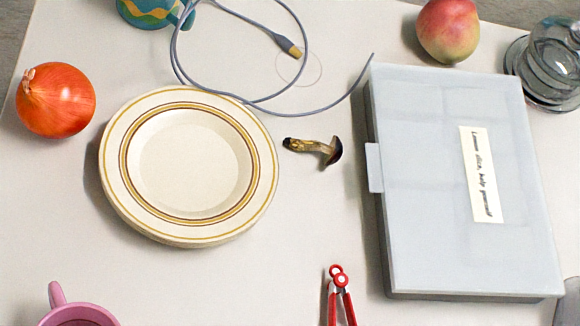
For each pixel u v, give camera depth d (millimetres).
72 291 799
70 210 836
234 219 840
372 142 942
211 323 817
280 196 901
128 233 840
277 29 1007
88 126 885
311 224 894
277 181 871
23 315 777
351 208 915
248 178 871
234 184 873
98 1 963
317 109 966
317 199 910
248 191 862
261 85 963
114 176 831
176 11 962
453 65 1047
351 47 1021
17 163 846
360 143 958
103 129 888
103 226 837
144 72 933
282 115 945
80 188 850
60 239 820
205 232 825
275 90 964
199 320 815
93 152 872
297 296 851
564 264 948
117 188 825
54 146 865
